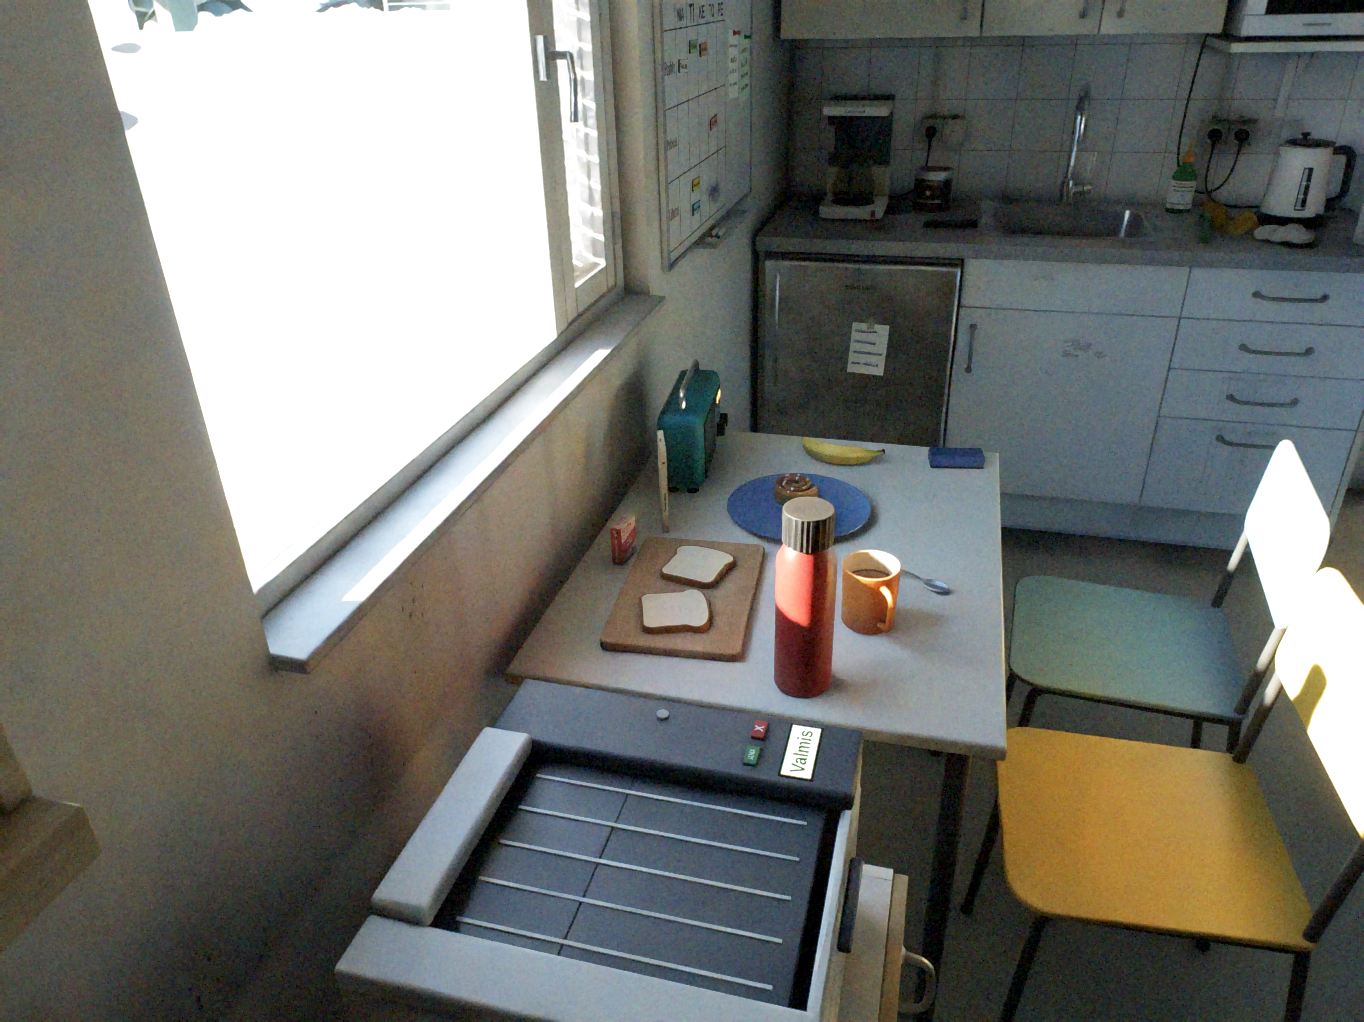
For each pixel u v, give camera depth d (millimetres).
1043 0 2604
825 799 952
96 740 716
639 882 888
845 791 948
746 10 2412
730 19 2266
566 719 1051
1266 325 2590
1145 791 1484
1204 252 2512
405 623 1132
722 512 1727
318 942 1025
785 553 1199
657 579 1509
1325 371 2604
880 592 1355
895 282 2751
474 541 1284
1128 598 1940
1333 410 2644
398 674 1128
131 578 733
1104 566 2898
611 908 863
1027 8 2622
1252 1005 1664
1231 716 1630
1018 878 1348
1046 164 3071
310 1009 1023
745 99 2501
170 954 813
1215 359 2662
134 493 727
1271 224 2714
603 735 1027
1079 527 3057
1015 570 2892
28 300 628
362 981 785
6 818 318
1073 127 2938
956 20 2678
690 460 1747
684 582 1492
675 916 854
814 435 3033
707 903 865
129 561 729
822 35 2781
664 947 827
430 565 1176
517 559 1426
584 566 1579
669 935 837
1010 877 1350
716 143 2257
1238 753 1526
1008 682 2154
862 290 2786
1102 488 2912
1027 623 1875
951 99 3056
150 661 759
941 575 1527
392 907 830
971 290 2746
